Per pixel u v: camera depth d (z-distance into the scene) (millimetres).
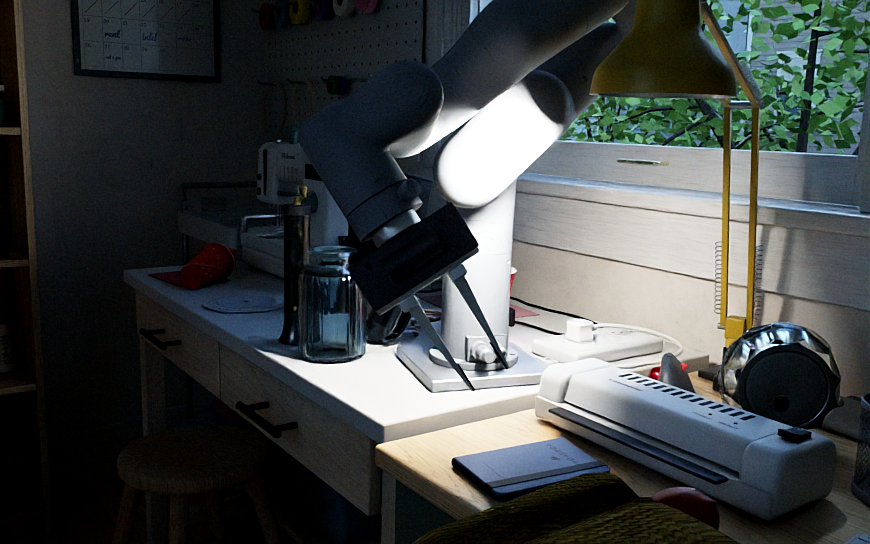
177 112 2523
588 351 1207
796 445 788
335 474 1098
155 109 2485
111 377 2533
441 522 861
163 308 1671
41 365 2127
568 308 1600
